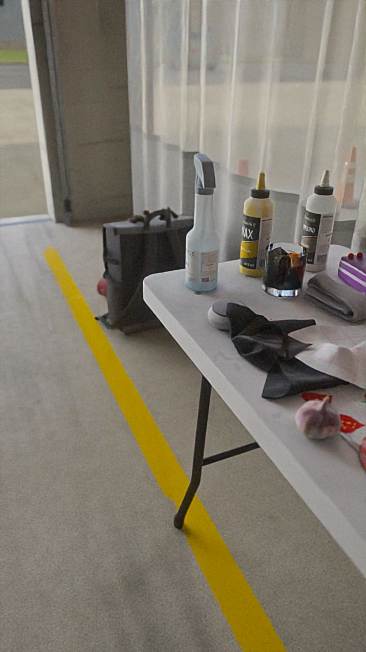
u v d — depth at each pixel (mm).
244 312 880
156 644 1115
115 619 1162
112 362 2084
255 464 1591
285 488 1507
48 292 2651
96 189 3655
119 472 1556
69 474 1547
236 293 1015
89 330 2311
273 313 942
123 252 2066
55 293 2642
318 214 1046
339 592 1225
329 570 1275
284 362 783
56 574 1258
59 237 3384
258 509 1439
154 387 1938
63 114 3322
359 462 611
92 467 1573
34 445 1655
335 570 1275
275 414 688
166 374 2014
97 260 3040
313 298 980
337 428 630
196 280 1006
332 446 634
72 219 3681
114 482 1521
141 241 2077
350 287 1045
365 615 1176
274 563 1291
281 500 1468
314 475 592
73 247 3225
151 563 1287
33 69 3229
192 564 1286
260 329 856
